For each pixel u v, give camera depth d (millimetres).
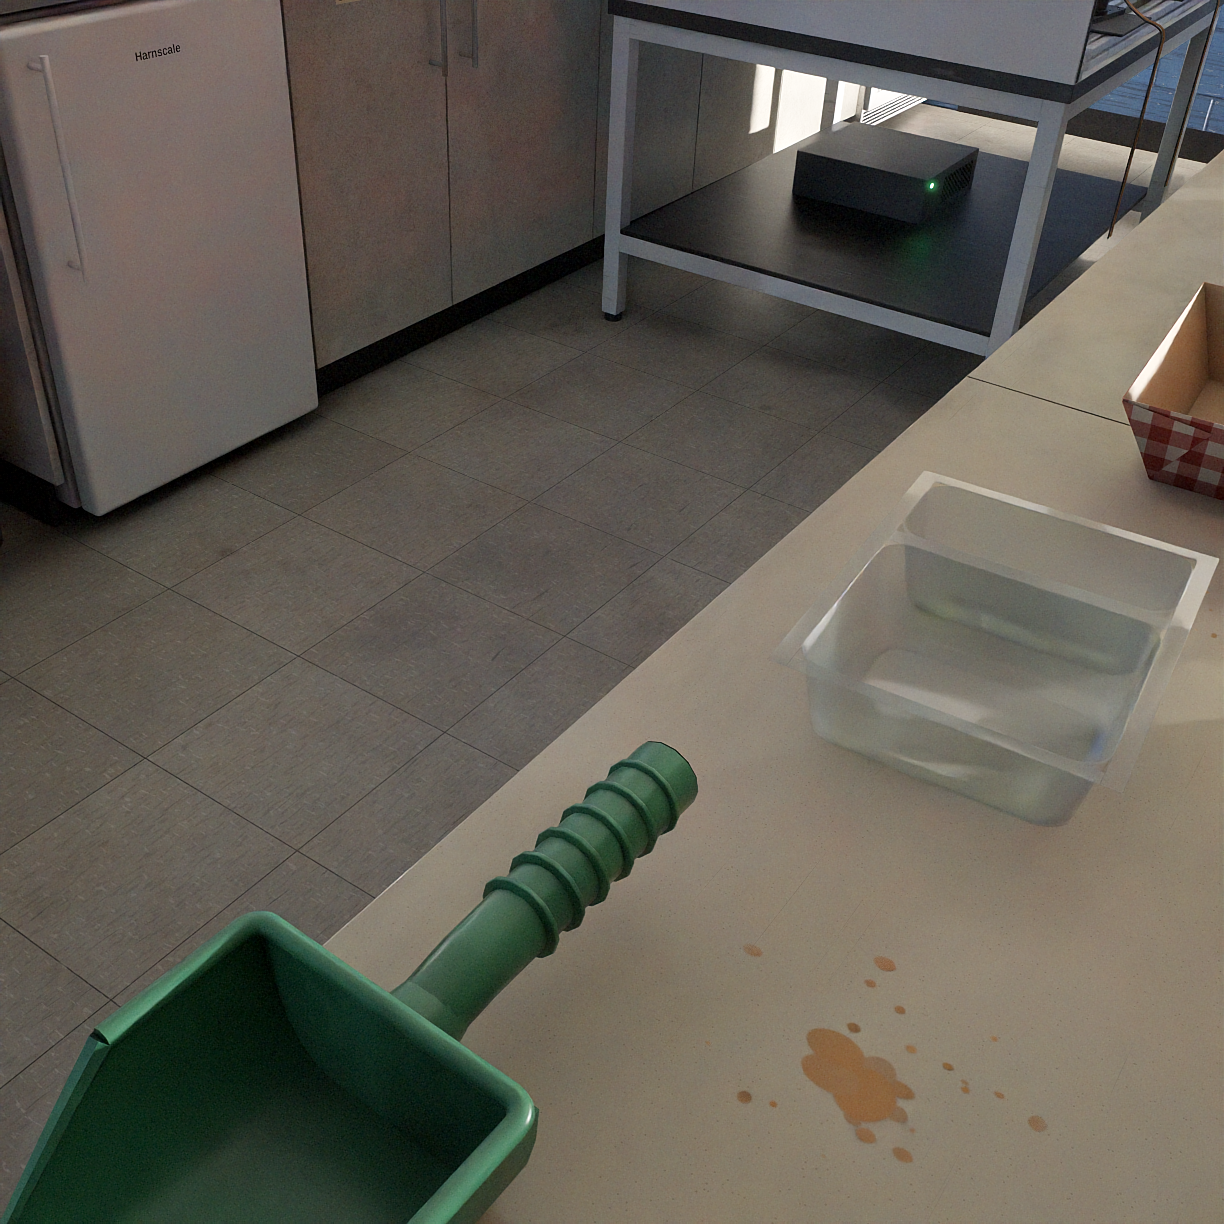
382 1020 338
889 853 465
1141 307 872
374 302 2817
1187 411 749
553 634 2226
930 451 702
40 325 2207
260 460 2646
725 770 496
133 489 2415
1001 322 2707
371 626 2222
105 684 2072
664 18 2794
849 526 638
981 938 436
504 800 478
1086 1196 364
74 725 1993
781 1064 394
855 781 494
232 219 2377
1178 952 435
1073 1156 374
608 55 3183
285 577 2326
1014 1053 401
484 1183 311
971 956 430
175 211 2269
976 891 452
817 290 2905
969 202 3375
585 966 420
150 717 2015
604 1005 408
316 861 1795
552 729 2032
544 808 476
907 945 432
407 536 2448
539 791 482
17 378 2250
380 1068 357
